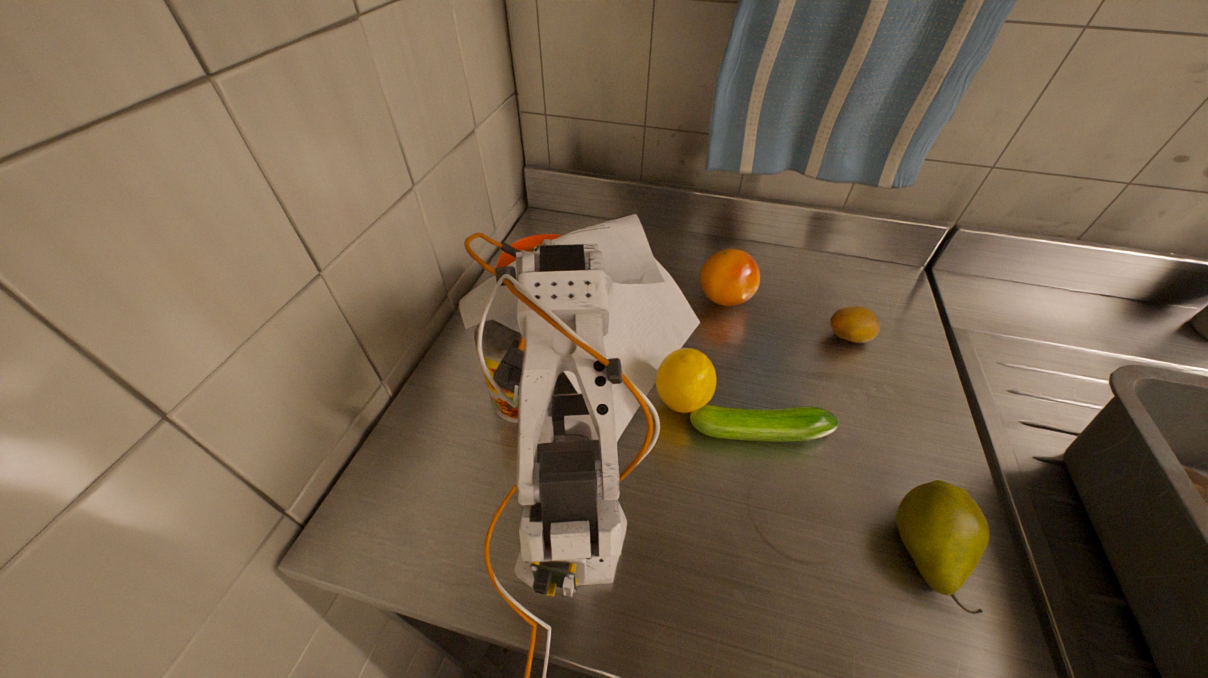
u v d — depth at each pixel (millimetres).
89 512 266
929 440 487
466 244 316
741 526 424
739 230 719
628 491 446
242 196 316
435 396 520
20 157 214
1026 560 413
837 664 354
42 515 245
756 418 465
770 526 425
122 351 266
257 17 303
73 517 259
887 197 642
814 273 675
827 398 523
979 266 662
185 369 302
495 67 612
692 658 356
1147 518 372
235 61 295
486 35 576
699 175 688
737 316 612
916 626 371
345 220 411
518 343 343
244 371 344
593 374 258
